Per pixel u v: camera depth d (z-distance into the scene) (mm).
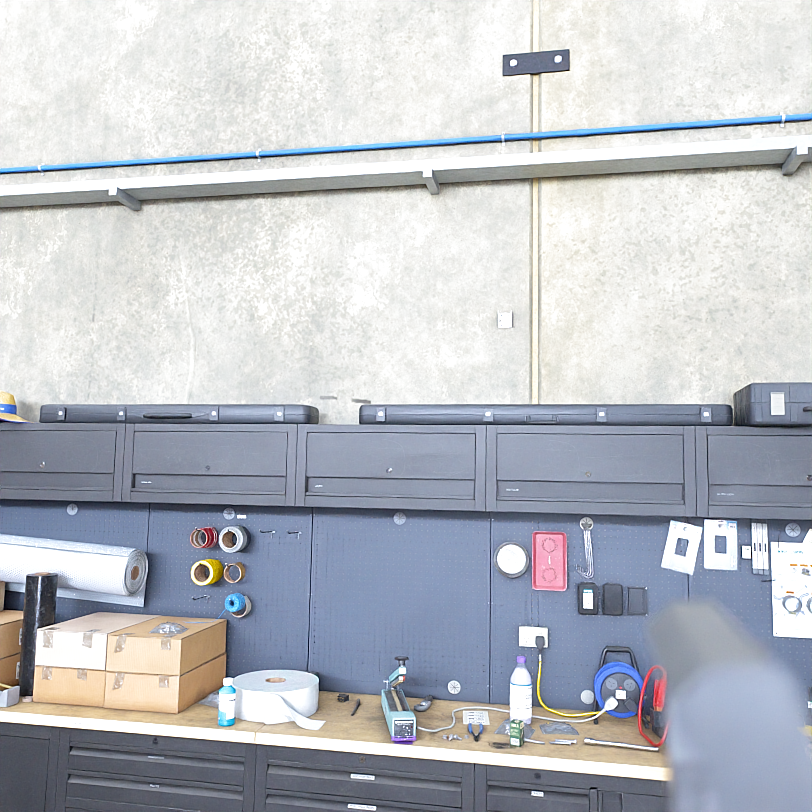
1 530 3756
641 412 3032
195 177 3586
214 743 2856
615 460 3005
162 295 3756
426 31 3634
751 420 2868
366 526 3411
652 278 3315
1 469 3521
